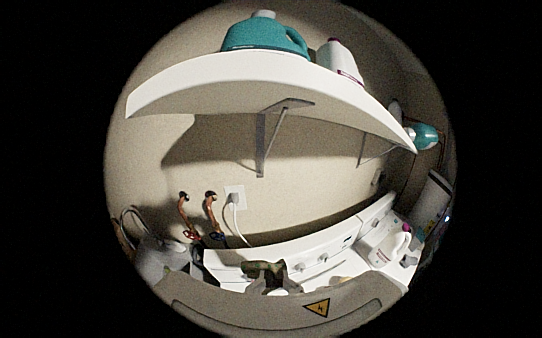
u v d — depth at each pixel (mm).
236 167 328
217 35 111
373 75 302
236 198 333
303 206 495
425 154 436
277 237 556
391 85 359
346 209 677
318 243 334
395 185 913
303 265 297
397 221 474
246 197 383
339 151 425
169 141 218
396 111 319
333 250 366
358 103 58
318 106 96
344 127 383
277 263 105
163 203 275
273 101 95
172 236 350
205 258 224
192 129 237
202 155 278
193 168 282
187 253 335
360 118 101
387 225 494
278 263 105
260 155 331
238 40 84
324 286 243
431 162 349
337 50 132
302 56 126
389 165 718
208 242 435
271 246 322
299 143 357
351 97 55
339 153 429
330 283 251
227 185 342
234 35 75
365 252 367
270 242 563
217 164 304
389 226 479
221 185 335
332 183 493
